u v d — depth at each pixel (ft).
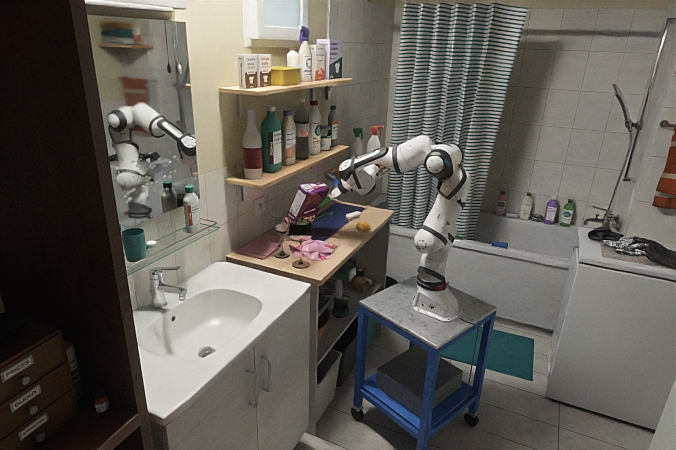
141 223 5.196
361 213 8.594
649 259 6.953
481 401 8.042
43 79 2.814
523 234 11.423
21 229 3.452
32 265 3.549
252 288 5.883
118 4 4.117
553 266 9.313
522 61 10.426
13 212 3.423
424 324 6.245
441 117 9.948
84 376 3.761
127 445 3.830
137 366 3.501
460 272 10.211
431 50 9.651
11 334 3.150
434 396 6.765
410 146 5.951
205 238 6.273
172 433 3.992
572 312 7.392
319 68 7.440
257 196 7.246
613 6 9.412
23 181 3.244
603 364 7.452
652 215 8.230
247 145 6.192
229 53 6.019
